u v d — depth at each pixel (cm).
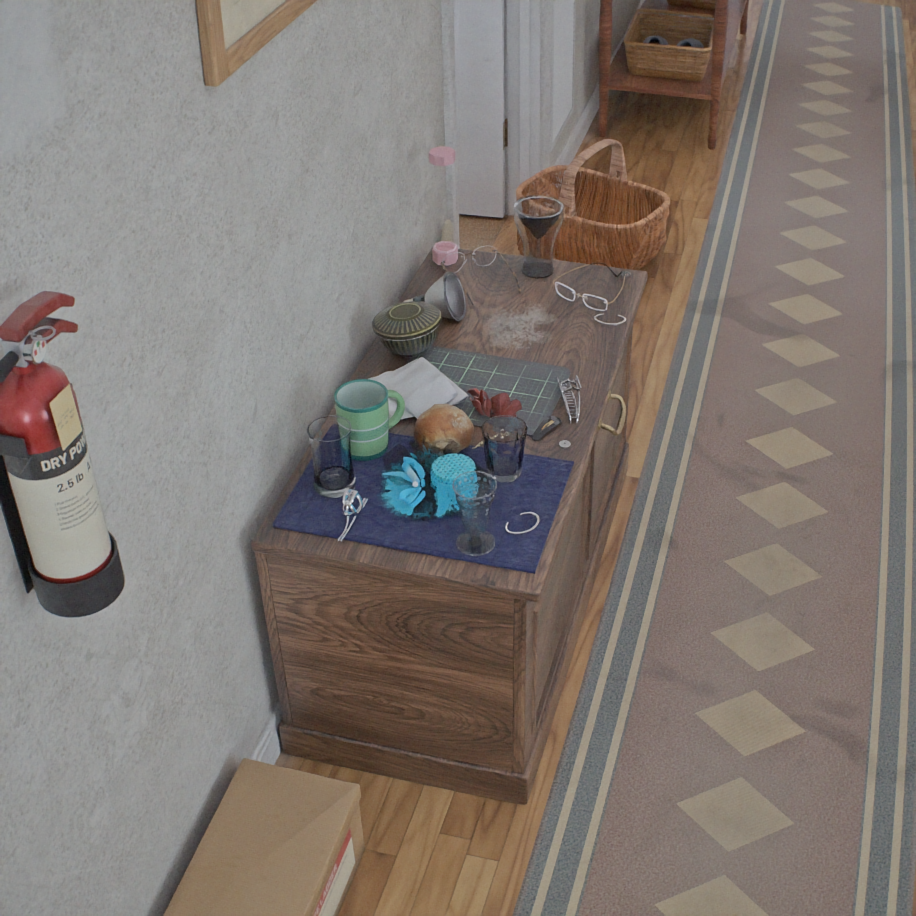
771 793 226.8
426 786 230.7
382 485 215.0
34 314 127.4
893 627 258.9
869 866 212.8
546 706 235.0
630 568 275.3
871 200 412.8
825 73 505.5
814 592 267.9
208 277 182.4
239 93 181.8
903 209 407.9
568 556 234.3
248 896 192.0
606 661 254.1
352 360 249.8
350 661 217.1
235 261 190.5
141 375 167.3
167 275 170.0
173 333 174.4
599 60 436.2
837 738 236.3
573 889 212.1
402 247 269.9
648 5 512.1
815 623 260.7
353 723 226.8
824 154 441.3
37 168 135.3
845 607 264.1
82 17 137.9
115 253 155.4
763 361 337.2
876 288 367.2
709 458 304.8
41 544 138.0
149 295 165.9
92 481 138.1
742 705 243.9
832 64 514.2
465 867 216.5
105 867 174.6
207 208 178.4
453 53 280.0
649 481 298.4
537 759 230.1
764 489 295.3
